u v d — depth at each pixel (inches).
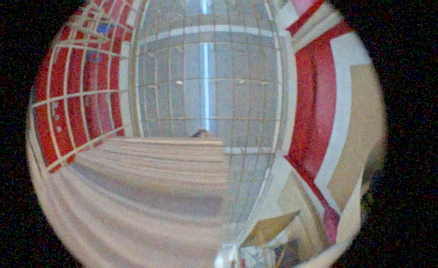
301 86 66.11
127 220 6.65
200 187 11.36
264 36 80.17
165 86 108.99
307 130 64.82
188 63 99.53
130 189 11.22
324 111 44.92
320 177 44.84
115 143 25.19
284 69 80.63
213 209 9.53
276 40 74.18
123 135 99.21
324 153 45.20
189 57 97.24
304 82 61.08
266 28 67.26
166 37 89.11
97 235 3.31
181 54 96.42
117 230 5.18
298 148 76.38
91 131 57.78
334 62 25.00
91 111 56.34
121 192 10.39
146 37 77.17
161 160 17.83
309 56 45.58
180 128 122.91
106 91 63.91
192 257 4.52
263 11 65.27
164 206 9.68
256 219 143.01
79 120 44.96
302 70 59.46
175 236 6.23
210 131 121.14
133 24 70.12
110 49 53.00
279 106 98.75
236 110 111.56
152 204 9.63
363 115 12.92
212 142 25.03
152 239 5.52
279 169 96.40
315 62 41.94
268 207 114.85
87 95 47.76
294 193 60.90
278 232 39.16
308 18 24.38
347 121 25.34
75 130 41.56
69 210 3.38
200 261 4.29
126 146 23.84
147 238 5.49
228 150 117.82
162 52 96.06
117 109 88.00
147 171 13.74
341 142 30.25
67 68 20.69
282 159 92.79
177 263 3.94
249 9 67.44
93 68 47.74
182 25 74.28
